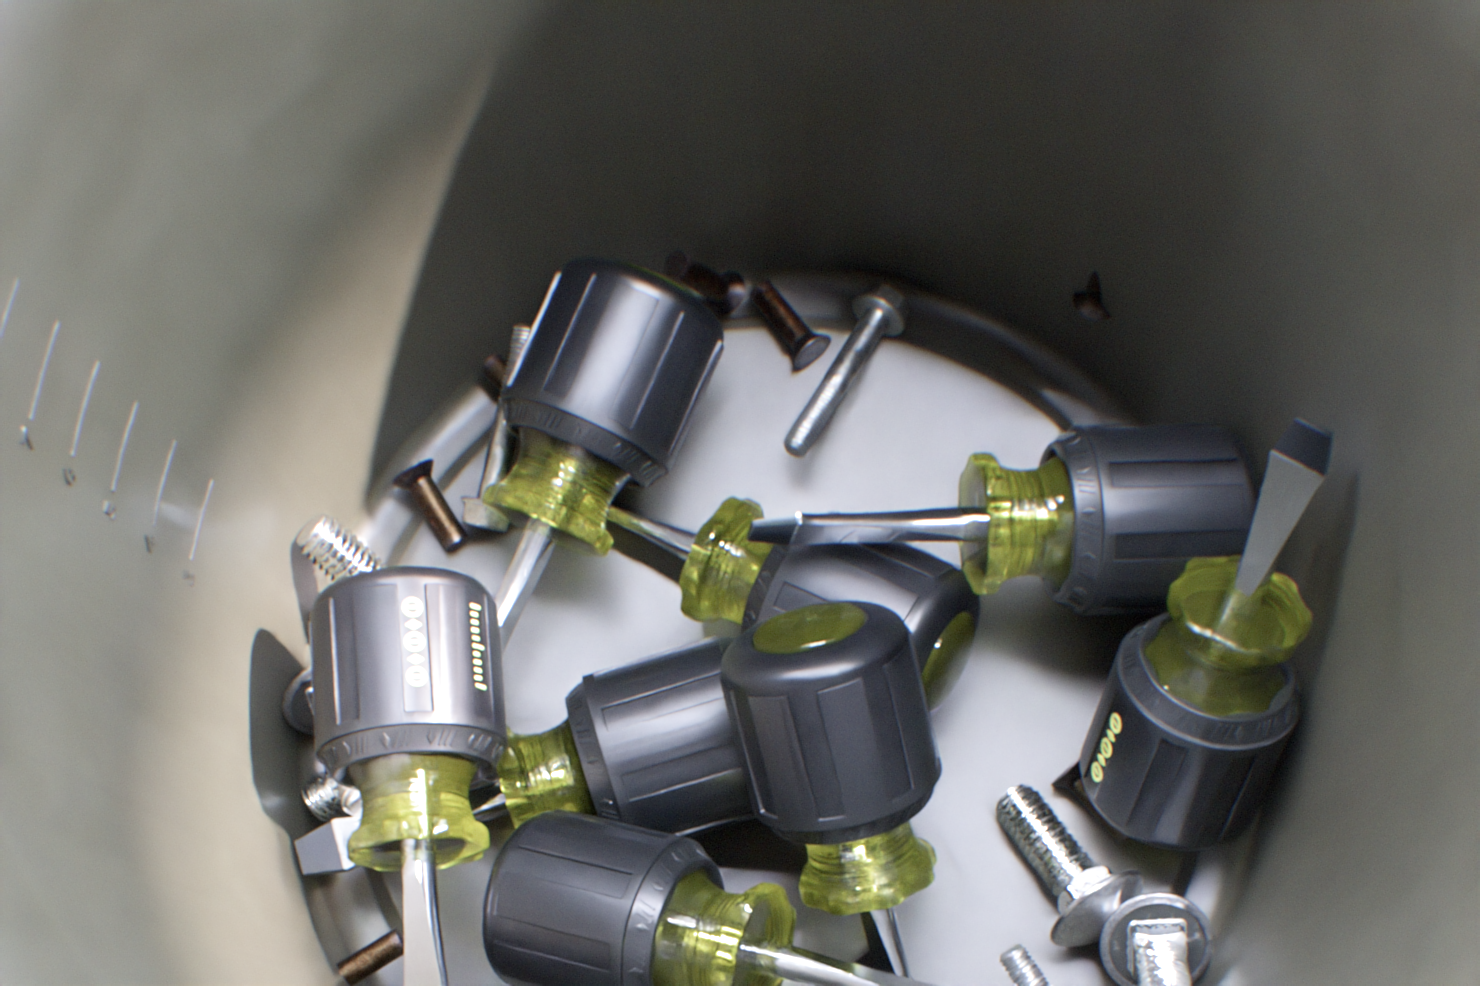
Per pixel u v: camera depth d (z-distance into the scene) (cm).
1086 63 60.5
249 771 67.2
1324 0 53.6
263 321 63.2
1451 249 54.2
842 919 69.7
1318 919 59.6
